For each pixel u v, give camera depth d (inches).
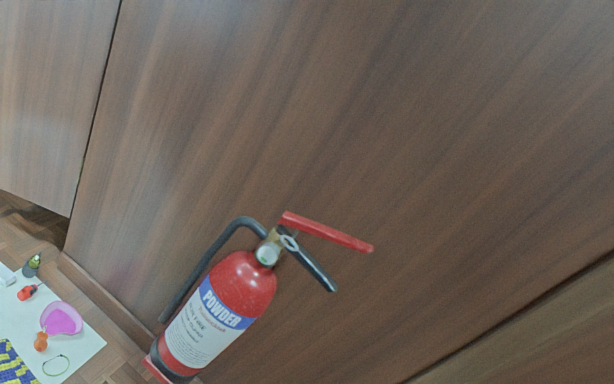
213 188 18.72
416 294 11.12
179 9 13.86
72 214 30.92
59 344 31.05
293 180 14.47
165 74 16.98
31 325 31.93
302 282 16.62
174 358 21.88
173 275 24.91
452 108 6.77
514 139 5.27
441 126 7.44
